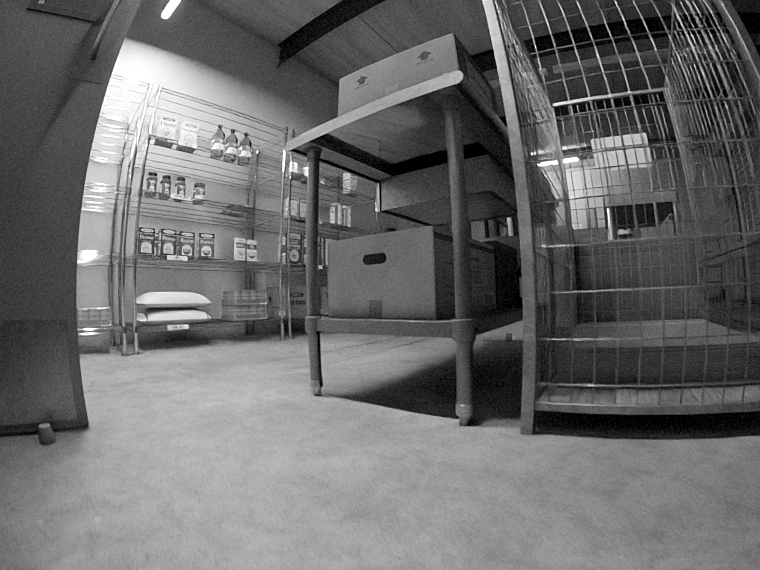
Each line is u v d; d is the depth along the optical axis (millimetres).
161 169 2351
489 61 3472
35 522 224
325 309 3235
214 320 2478
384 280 1002
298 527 394
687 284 1242
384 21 3015
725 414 544
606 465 496
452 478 540
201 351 1969
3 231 442
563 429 698
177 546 301
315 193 1124
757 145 2602
